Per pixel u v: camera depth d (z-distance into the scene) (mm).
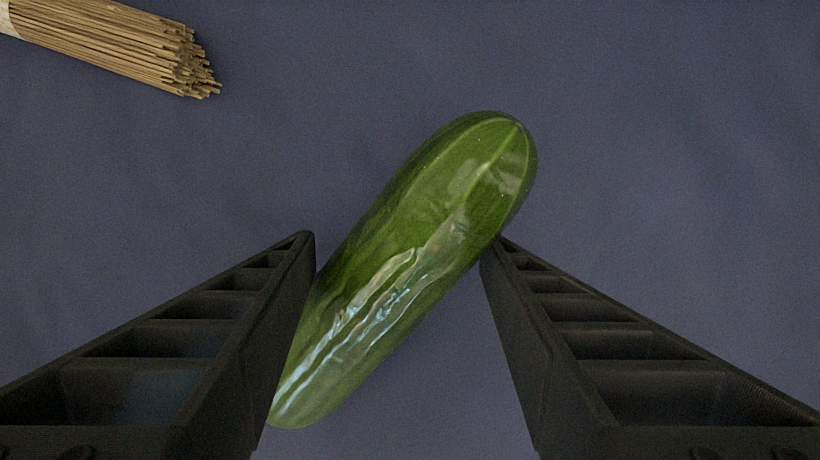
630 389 82
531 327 97
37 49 209
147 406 81
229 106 206
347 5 201
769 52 192
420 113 201
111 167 210
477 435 208
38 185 213
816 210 195
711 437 65
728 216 197
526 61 198
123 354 90
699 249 198
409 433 210
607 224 200
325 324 148
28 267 215
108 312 214
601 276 201
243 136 206
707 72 194
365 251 134
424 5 199
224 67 205
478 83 199
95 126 210
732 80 194
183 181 209
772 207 196
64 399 80
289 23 202
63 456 59
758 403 76
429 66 200
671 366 82
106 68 193
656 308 201
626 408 83
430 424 209
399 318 140
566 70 197
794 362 199
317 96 203
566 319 109
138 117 208
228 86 205
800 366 199
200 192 209
